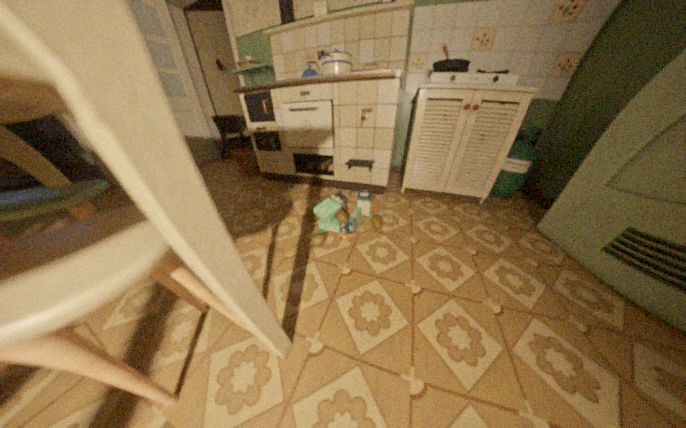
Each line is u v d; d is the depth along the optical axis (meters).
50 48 0.072
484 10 0.935
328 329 0.496
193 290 0.296
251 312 0.269
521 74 1.041
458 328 0.482
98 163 1.469
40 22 0.070
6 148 0.412
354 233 0.890
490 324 0.483
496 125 0.888
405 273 0.673
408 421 0.317
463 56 1.110
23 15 0.067
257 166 1.733
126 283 0.168
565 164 0.974
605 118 0.756
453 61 0.892
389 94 0.917
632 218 0.500
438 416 0.320
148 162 0.119
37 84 0.086
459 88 0.856
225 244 0.204
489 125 0.901
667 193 0.449
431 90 0.911
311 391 0.368
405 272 0.678
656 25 0.651
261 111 1.214
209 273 0.188
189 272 0.285
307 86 1.036
